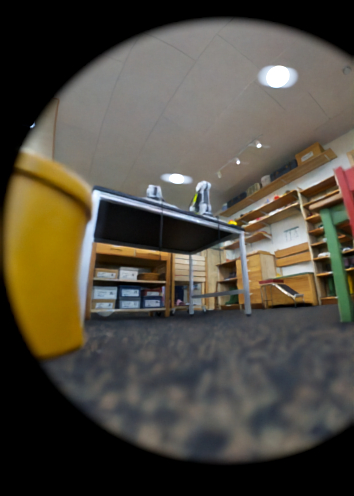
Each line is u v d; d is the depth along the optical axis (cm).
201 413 17.0
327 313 116.8
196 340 59.1
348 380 20.7
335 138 289.5
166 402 19.3
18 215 29.6
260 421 15.0
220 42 162.7
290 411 16.1
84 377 25.3
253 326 86.3
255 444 11.8
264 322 99.7
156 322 139.4
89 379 24.8
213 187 407.1
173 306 223.6
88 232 94.2
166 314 214.7
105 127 245.6
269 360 33.5
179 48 165.1
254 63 185.0
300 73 194.8
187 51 169.0
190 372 29.6
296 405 17.1
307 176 322.3
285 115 250.5
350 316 68.8
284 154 324.5
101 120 234.1
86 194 44.7
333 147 291.8
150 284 231.8
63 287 37.2
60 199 37.8
